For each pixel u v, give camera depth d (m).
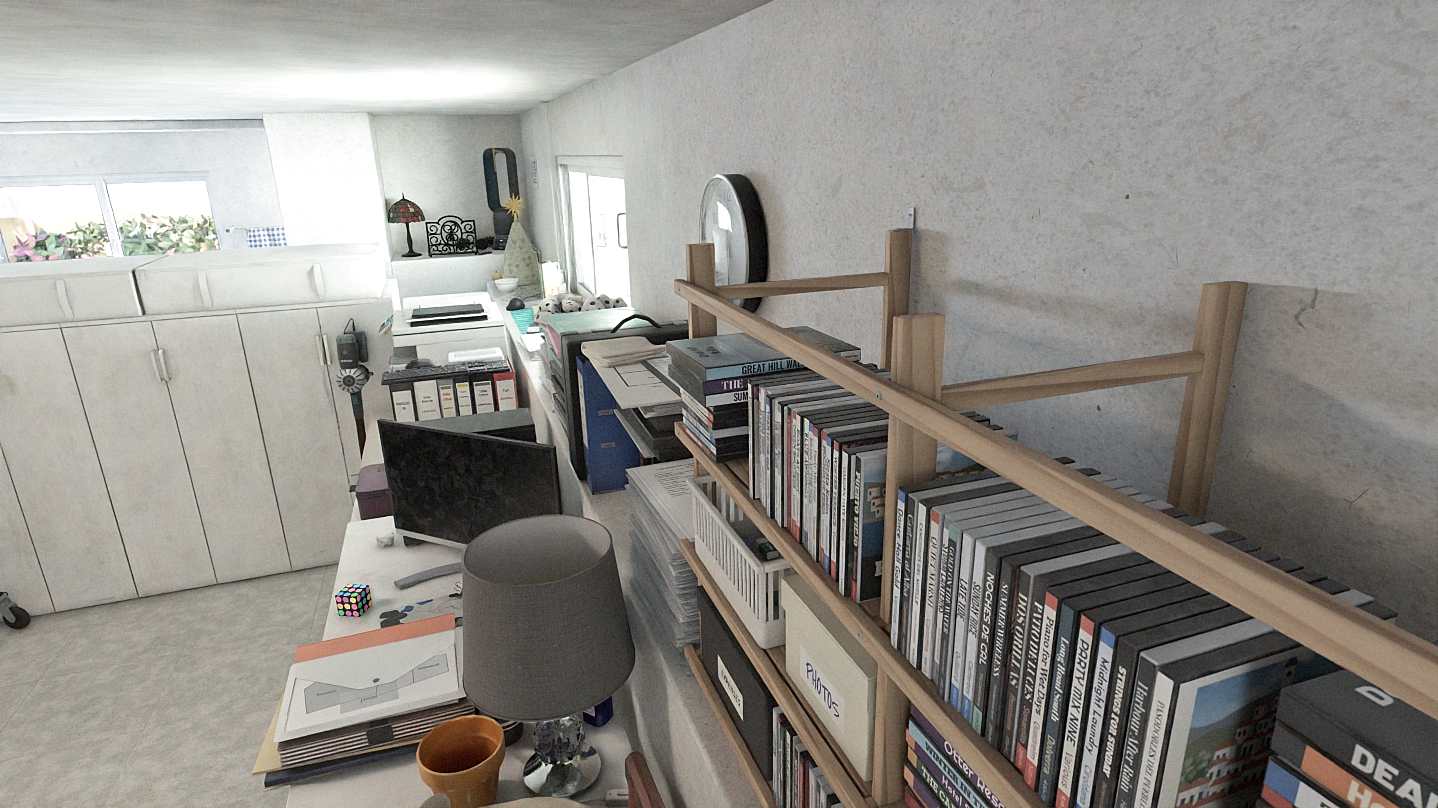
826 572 0.667
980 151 0.908
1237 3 0.605
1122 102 0.716
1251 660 0.349
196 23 1.452
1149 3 0.677
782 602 0.792
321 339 3.350
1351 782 0.297
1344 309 0.561
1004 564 0.436
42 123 4.582
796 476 0.701
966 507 0.499
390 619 1.906
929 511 0.503
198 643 3.079
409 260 4.767
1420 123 0.504
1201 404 0.641
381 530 2.366
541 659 1.197
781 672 0.817
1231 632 0.367
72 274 3.008
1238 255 0.630
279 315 3.270
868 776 0.671
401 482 2.071
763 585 0.825
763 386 0.761
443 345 3.065
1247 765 0.372
